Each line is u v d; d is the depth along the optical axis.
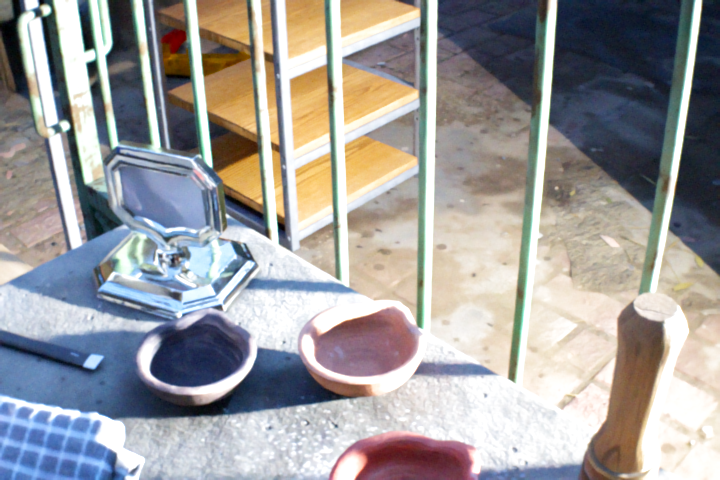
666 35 3.328
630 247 2.171
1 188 2.485
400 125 2.723
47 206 2.397
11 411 0.435
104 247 0.690
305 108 2.247
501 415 0.533
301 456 0.511
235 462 0.507
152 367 0.549
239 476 0.498
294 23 2.127
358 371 0.560
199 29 2.123
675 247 2.165
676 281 2.051
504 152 2.574
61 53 1.103
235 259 0.650
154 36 2.239
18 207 2.398
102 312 0.623
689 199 2.348
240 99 2.302
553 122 2.726
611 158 2.536
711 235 2.205
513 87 2.937
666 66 3.077
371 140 2.510
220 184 0.600
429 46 0.670
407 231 2.252
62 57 1.106
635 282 2.053
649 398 0.393
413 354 0.534
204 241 0.625
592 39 3.280
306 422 0.533
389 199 2.377
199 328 0.573
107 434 0.422
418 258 0.777
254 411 0.541
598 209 2.316
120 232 0.707
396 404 0.544
